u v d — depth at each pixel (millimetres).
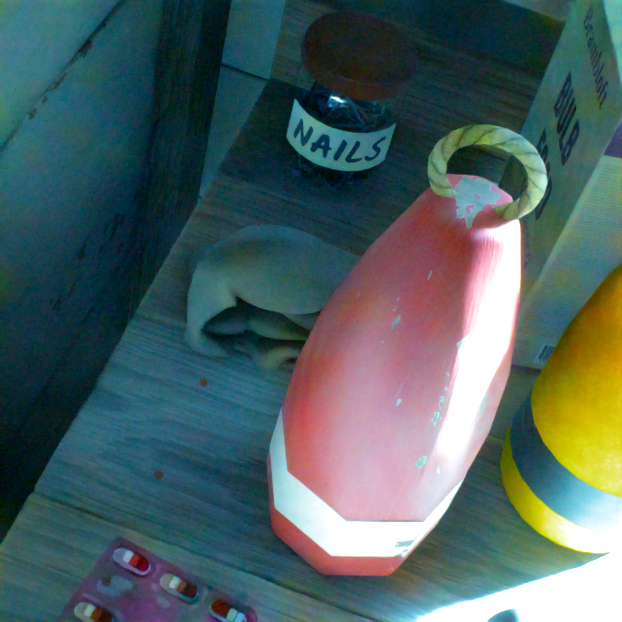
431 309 505
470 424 560
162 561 649
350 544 626
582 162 680
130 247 1210
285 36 931
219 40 1059
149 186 1128
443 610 665
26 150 781
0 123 720
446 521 706
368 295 526
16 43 698
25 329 939
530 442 682
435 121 946
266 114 933
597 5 702
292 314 747
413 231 503
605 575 703
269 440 720
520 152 468
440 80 917
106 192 1032
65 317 1048
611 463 634
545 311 751
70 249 984
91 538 650
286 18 919
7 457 1026
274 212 859
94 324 1170
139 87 1004
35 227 860
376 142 838
